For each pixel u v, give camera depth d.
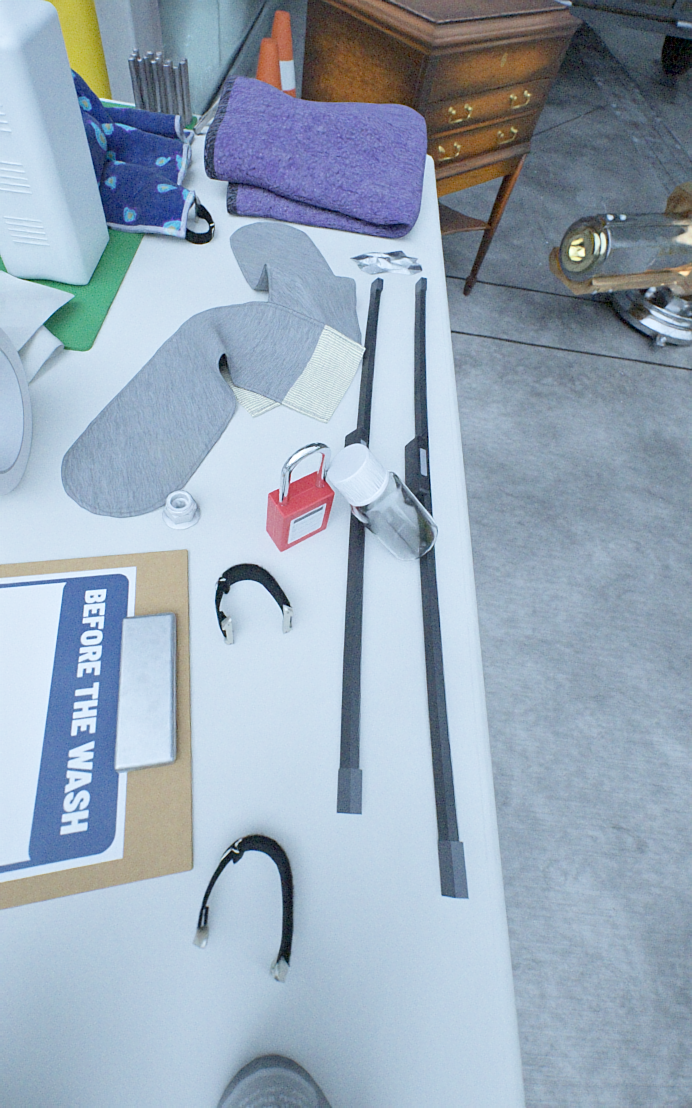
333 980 0.227
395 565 0.350
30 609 0.300
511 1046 0.223
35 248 0.437
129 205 0.533
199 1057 0.210
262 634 0.312
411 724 0.293
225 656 0.302
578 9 2.804
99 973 0.220
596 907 0.859
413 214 0.564
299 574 0.338
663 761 1.005
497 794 0.937
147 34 1.337
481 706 0.305
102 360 0.427
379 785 0.273
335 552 0.351
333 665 0.307
